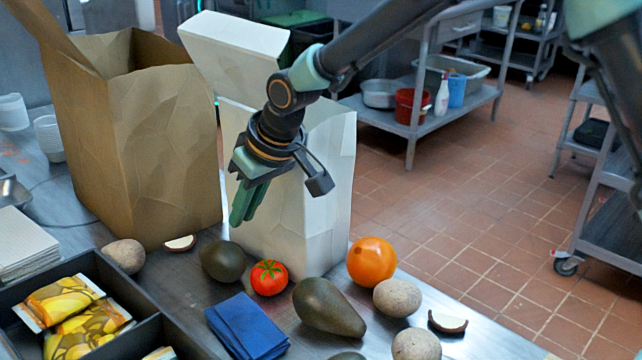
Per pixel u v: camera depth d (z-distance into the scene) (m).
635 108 0.343
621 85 0.344
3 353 0.487
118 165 0.769
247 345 0.669
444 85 3.095
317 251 0.797
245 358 0.658
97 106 0.753
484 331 0.736
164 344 0.680
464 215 2.654
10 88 1.356
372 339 0.716
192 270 0.831
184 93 0.796
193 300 0.772
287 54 3.663
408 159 3.021
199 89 0.811
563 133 2.883
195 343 0.613
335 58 0.491
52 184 1.050
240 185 0.660
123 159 0.764
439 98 3.108
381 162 3.138
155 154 0.805
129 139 0.759
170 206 0.863
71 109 0.835
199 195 0.894
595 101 2.709
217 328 0.705
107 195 0.846
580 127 2.951
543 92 4.354
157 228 0.860
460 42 4.647
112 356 0.621
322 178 0.586
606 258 2.067
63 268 0.733
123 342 0.626
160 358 0.633
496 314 2.037
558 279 2.234
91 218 0.950
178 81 0.782
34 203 0.987
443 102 3.120
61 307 0.665
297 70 0.519
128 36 0.960
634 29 0.329
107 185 0.831
